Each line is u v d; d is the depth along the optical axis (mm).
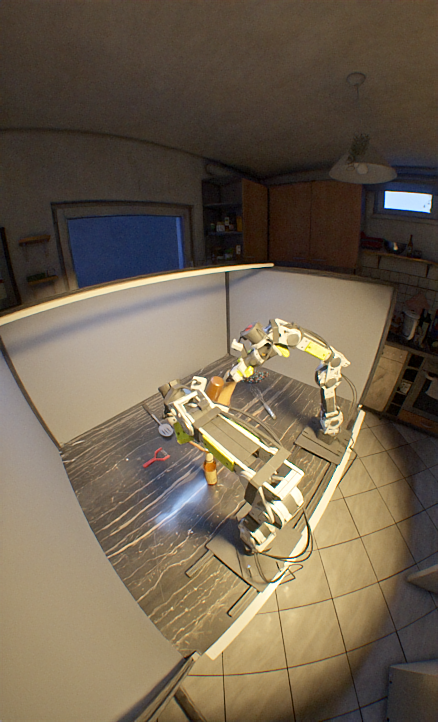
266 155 1530
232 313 1549
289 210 1907
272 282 1226
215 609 357
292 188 1772
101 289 543
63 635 98
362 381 1048
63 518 399
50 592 149
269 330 695
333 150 1254
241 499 687
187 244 1897
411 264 1540
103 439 944
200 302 1343
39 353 724
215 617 336
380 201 1540
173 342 1279
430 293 1498
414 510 958
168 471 803
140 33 266
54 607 130
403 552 745
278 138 1196
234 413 1118
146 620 301
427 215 1286
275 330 617
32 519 256
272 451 344
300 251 2031
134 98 658
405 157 1021
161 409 1158
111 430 1003
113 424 1043
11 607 78
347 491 1229
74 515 493
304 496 673
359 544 880
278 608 648
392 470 1293
